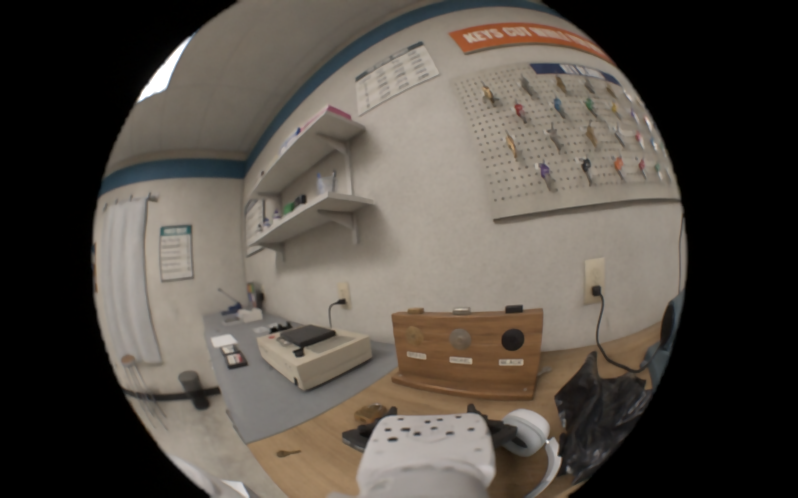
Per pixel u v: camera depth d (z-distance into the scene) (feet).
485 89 1.337
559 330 1.327
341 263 2.916
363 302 2.709
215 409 3.433
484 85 1.312
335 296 3.059
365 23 2.220
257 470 1.718
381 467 0.264
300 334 2.007
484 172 1.630
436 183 1.989
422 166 2.062
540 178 1.327
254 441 0.688
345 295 2.890
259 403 1.148
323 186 2.525
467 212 1.829
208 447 1.561
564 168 1.167
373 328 2.639
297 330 2.161
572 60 0.583
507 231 1.619
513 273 1.608
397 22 1.905
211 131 4.178
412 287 2.247
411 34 1.829
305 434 0.885
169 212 3.912
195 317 4.557
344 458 0.704
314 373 1.514
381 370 1.796
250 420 0.896
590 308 1.133
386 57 2.168
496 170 1.560
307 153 2.736
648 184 0.459
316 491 0.410
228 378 1.437
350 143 2.684
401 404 1.227
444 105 1.810
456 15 1.266
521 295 1.567
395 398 1.313
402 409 1.165
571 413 0.495
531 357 0.999
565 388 0.635
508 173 1.498
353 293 2.811
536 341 0.986
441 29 1.527
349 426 1.007
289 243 3.870
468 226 1.836
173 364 3.225
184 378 3.423
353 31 2.452
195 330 4.446
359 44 2.486
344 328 3.001
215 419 2.940
